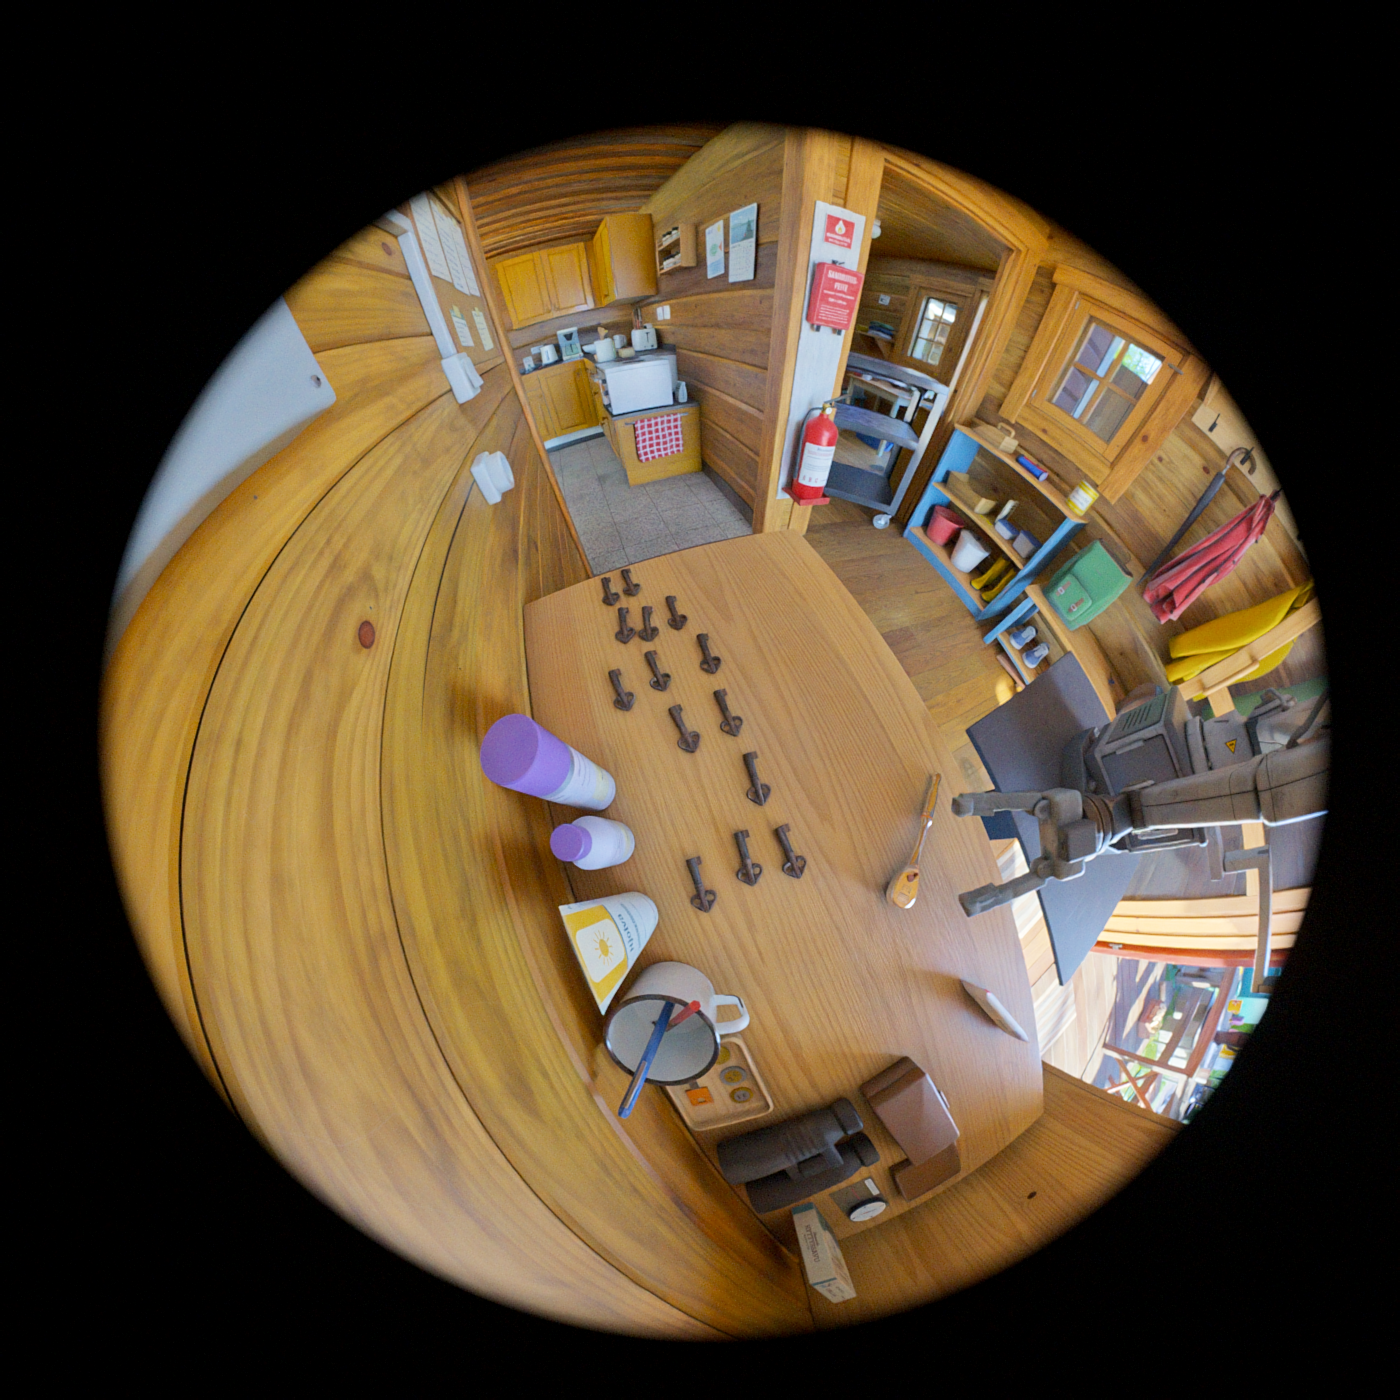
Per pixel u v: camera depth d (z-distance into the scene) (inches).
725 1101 7.47
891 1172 4.71
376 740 4.42
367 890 3.08
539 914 8.10
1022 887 7.87
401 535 5.75
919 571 64.00
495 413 14.72
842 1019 8.90
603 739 12.98
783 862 11.28
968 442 40.25
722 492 73.41
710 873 11.16
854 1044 8.40
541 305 38.47
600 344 43.80
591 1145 3.42
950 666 54.25
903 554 66.06
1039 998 29.63
